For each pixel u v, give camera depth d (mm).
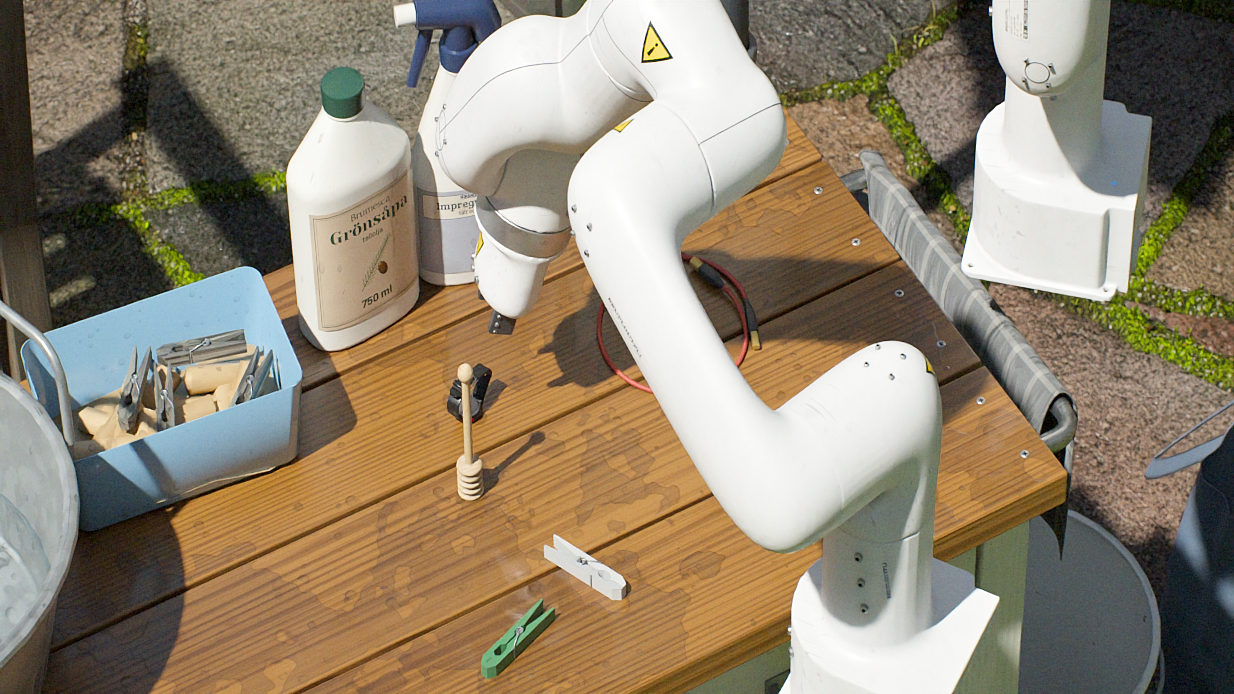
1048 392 2938
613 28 2495
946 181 4224
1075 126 2868
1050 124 2864
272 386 2856
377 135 2814
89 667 2677
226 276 2846
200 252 4172
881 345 2474
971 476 2794
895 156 4269
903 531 2500
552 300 2931
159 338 2849
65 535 2582
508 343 2899
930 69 4370
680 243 2446
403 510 2779
